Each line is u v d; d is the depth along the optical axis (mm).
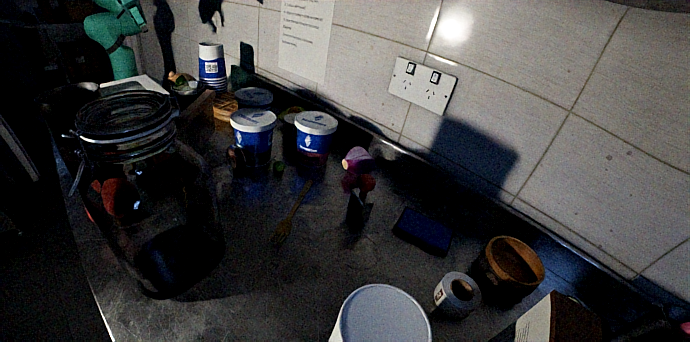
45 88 2637
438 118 565
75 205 406
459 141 556
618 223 399
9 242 1124
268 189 540
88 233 372
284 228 465
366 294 278
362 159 583
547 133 435
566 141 418
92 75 2624
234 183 535
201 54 732
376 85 630
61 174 455
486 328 377
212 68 759
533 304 423
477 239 532
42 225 1256
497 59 440
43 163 1641
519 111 453
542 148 451
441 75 513
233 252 409
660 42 277
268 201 513
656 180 335
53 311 947
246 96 630
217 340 304
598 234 431
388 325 254
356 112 703
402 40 541
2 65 2187
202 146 611
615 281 408
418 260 463
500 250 496
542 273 414
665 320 273
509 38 411
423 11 486
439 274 446
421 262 461
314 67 730
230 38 928
